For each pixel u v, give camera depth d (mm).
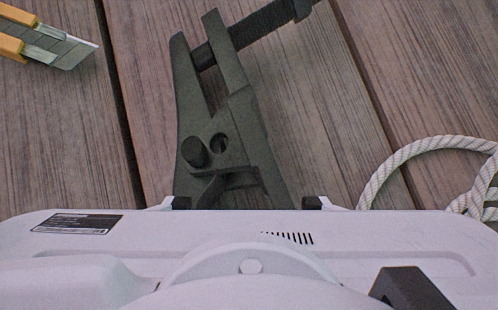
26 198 238
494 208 237
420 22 284
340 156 251
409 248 113
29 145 248
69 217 136
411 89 268
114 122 254
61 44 257
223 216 138
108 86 262
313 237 121
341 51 274
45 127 252
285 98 263
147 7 282
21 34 259
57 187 240
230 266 84
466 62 275
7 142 248
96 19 279
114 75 288
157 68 267
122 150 249
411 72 272
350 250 112
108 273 79
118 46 272
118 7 281
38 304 77
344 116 260
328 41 277
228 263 84
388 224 131
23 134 250
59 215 137
